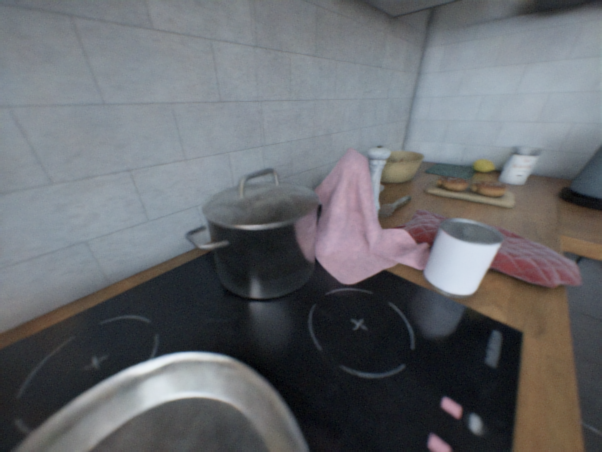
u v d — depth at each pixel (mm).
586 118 800
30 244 331
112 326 340
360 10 657
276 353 296
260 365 283
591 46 742
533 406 242
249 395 235
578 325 599
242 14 433
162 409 240
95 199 368
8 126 282
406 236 504
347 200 472
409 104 1124
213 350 302
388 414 235
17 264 329
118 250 417
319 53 601
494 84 925
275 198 349
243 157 541
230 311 358
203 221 522
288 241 332
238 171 544
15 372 284
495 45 885
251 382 233
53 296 371
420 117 1146
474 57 937
